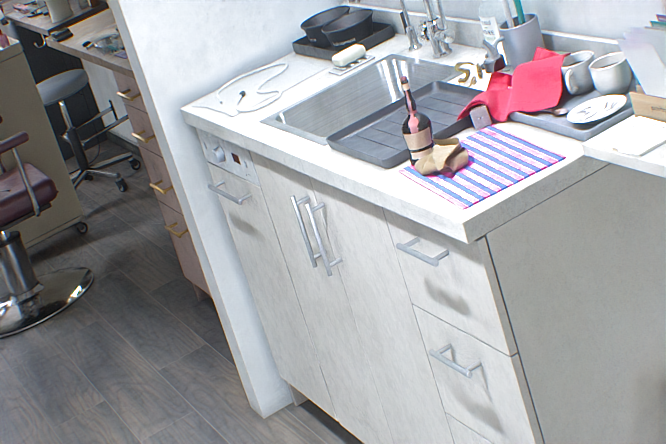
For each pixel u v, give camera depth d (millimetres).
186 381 4958
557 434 2825
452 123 3176
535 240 2734
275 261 3989
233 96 4100
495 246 2701
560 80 3016
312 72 4017
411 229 2964
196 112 4094
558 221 2748
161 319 5556
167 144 4243
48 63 8176
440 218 2747
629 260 2829
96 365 5379
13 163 6682
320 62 4091
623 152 2591
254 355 4448
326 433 4265
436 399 3228
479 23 3592
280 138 3565
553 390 2805
